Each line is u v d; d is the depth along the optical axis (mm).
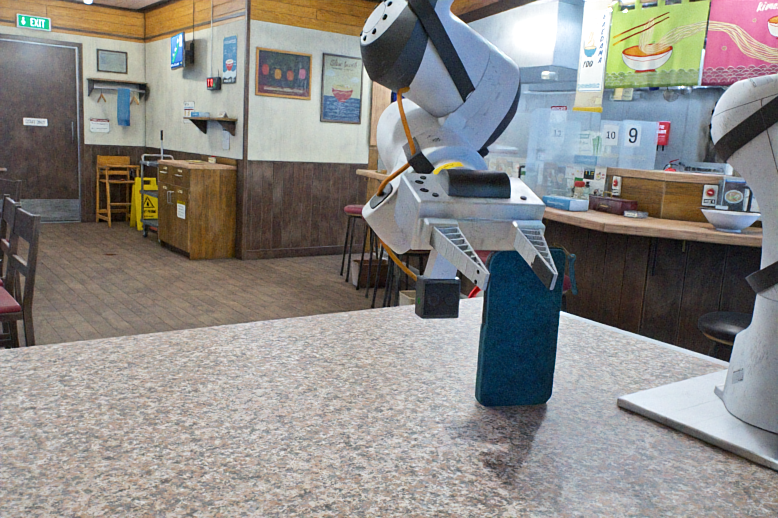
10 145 7641
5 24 7363
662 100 8625
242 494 583
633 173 3150
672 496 621
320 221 6775
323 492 594
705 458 704
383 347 1016
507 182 625
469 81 693
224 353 947
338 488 602
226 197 6313
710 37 4511
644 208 3087
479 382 804
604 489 627
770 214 759
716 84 4503
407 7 660
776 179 740
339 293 5242
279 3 6131
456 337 1090
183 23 7193
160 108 7925
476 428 745
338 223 6903
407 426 740
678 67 4694
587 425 771
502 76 710
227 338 1016
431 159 672
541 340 807
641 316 3031
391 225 700
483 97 707
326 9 6413
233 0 6185
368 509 571
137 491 578
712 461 698
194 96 7066
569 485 631
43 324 4017
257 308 4658
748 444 718
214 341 998
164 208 6628
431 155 670
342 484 609
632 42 4974
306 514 558
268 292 5142
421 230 600
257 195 6329
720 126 776
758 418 764
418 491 604
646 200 3075
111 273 5484
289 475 620
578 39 6454
